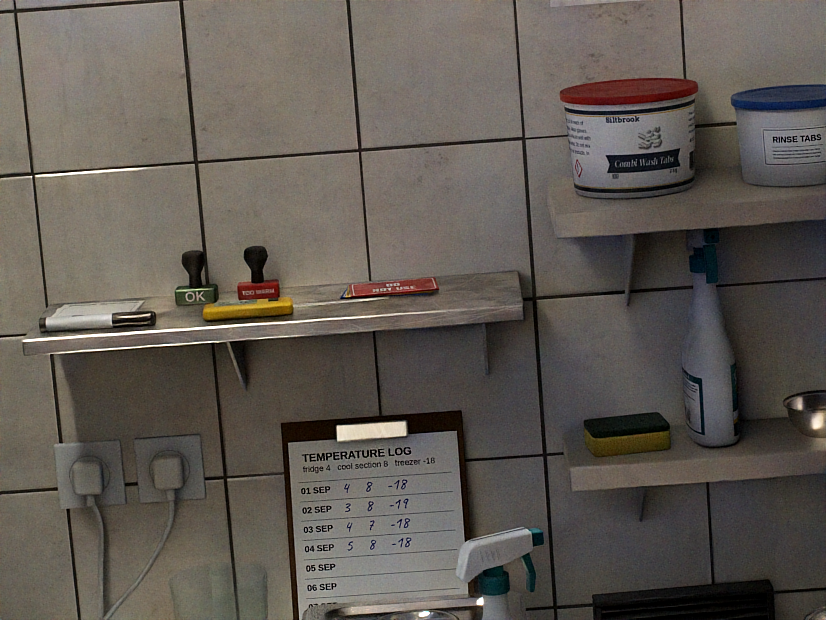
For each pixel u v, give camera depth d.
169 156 2.958
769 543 3.045
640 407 3.013
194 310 2.885
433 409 3.015
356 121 2.951
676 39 2.930
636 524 3.041
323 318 2.790
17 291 2.989
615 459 2.882
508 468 3.028
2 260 2.982
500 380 3.007
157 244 2.978
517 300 2.806
